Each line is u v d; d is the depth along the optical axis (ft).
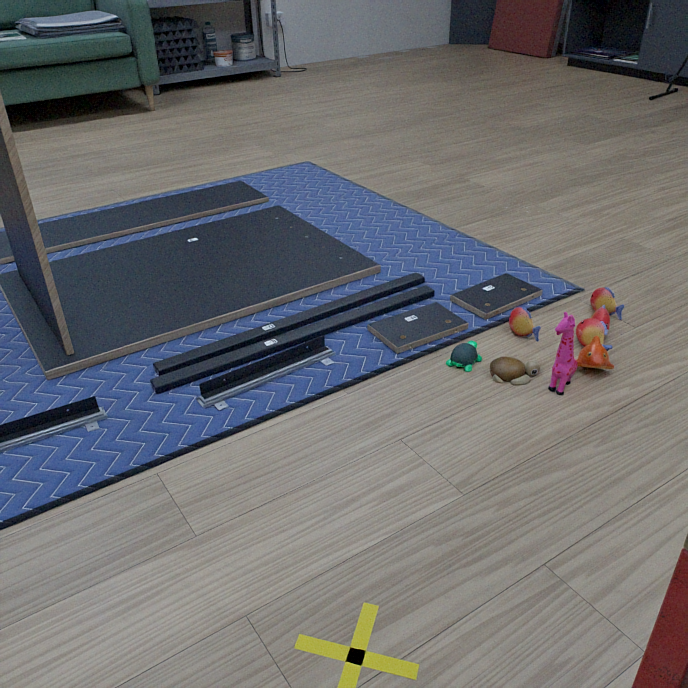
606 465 4.214
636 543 3.688
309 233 7.198
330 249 6.835
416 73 14.986
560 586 3.463
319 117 11.834
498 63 15.777
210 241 7.077
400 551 3.679
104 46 11.386
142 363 5.292
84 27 11.345
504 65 15.549
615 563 3.578
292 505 3.987
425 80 14.319
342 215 7.846
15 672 3.131
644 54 13.570
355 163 9.553
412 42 17.770
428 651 3.173
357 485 4.115
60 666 3.152
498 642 3.204
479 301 5.888
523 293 5.994
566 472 4.169
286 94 13.470
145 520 3.913
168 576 3.573
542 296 6.070
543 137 10.451
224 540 3.772
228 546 3.736
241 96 13.409
